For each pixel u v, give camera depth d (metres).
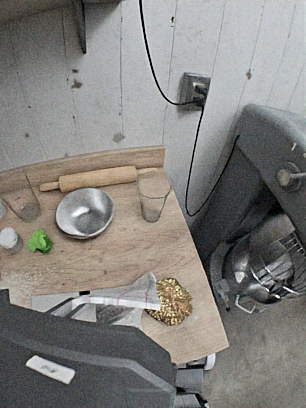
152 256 0.487
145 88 0.469
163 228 0.542
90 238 0.508
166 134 0.620
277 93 0.528
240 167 0.678
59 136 0.523
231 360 0.923
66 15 0.246
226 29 0.336
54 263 0.452
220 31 0.342
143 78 0.443
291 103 0.569
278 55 0.396
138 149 0.621
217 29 0.337
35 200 0.578
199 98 0.471
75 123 0.505
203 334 0.365
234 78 0.475
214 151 0.731
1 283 0.392
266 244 0.540
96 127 0.537
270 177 0.490
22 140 0.486
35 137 0.496
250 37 0.352
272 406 0.623
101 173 0.591
